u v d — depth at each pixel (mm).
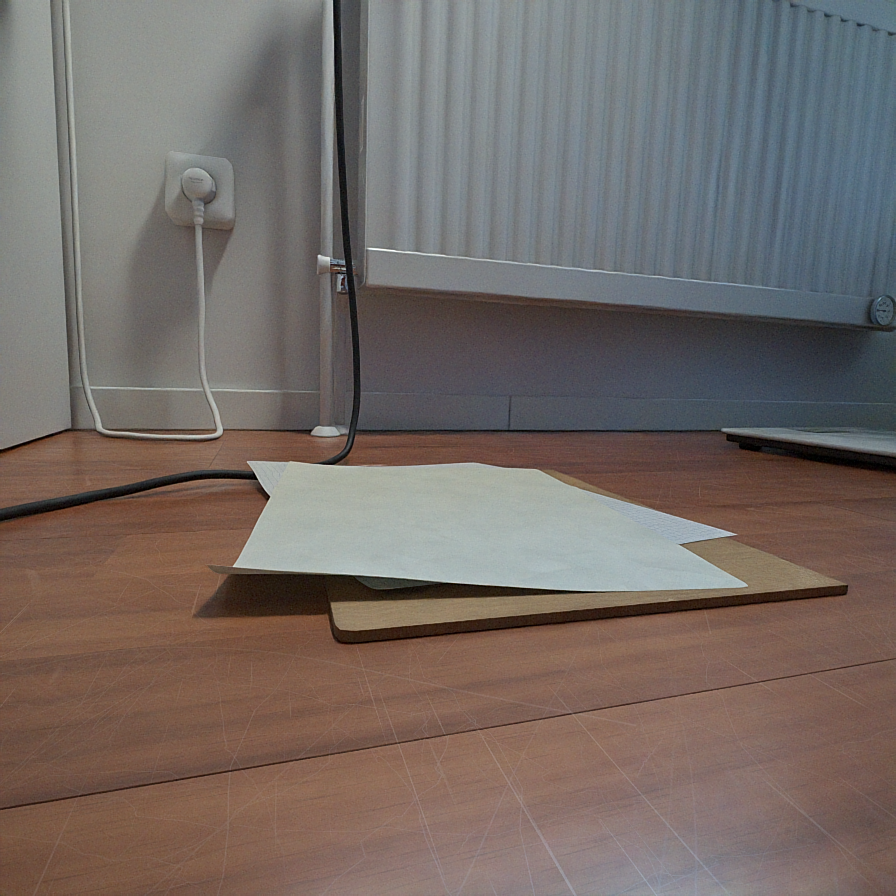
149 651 173
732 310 859
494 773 125
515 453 629
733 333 992
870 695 162
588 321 904
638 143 776
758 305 872
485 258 738
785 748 137
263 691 154
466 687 159
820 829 112
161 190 704
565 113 744
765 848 107
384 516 322
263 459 532
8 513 303
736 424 1005
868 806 119
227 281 740
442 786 121
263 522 308
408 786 120
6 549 260
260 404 761
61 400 661
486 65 700
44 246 614
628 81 765
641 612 212
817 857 106
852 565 278
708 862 104
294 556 254
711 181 818
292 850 104
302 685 157
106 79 671
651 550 274
